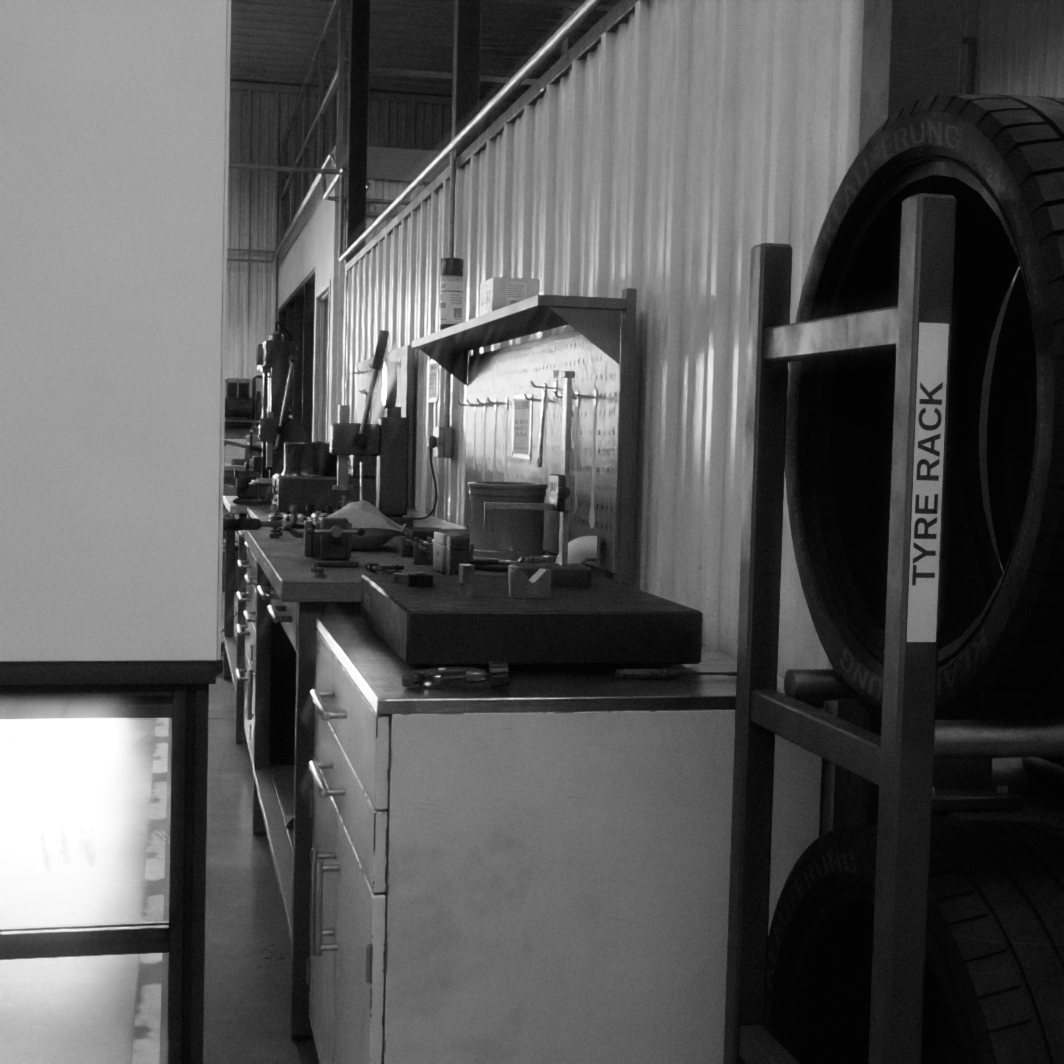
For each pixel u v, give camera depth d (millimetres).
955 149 1593
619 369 3143
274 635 4761
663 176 3063
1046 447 1413
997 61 10569
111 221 2201
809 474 1972
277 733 4781
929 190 1891
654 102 3128
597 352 3309
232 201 15331
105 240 2201
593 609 2400
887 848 1531
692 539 2883
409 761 2084
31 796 5090
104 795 5131
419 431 6069
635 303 3134
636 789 2154
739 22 2677
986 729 1554
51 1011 3230
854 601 1863
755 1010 1942
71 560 2217
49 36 2169
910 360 1497
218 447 2252
